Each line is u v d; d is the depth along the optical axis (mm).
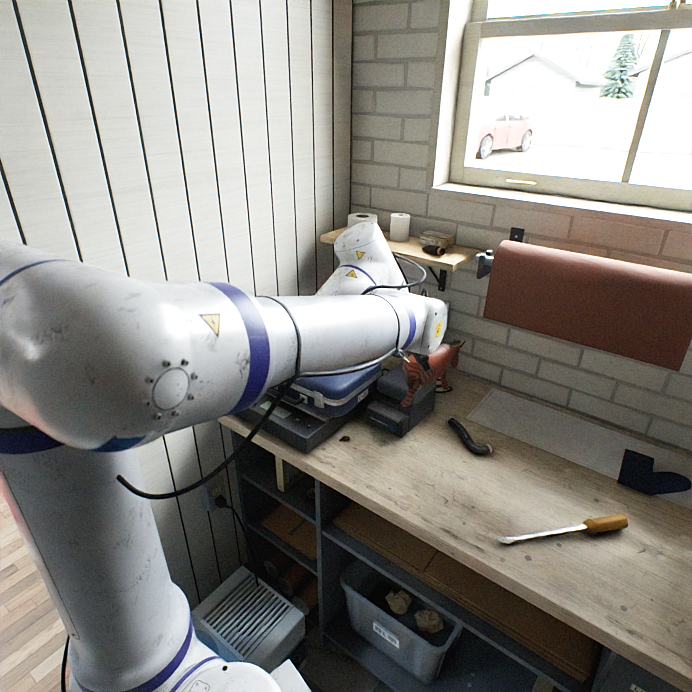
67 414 309
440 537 1085
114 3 945
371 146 1609
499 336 1581
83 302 317
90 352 304
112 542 515
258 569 1900
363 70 1521
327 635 1678
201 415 387
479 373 1679
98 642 570
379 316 657
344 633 1679
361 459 1312
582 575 1002
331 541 1527
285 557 1869
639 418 1401
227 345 384
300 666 1634
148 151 1089
